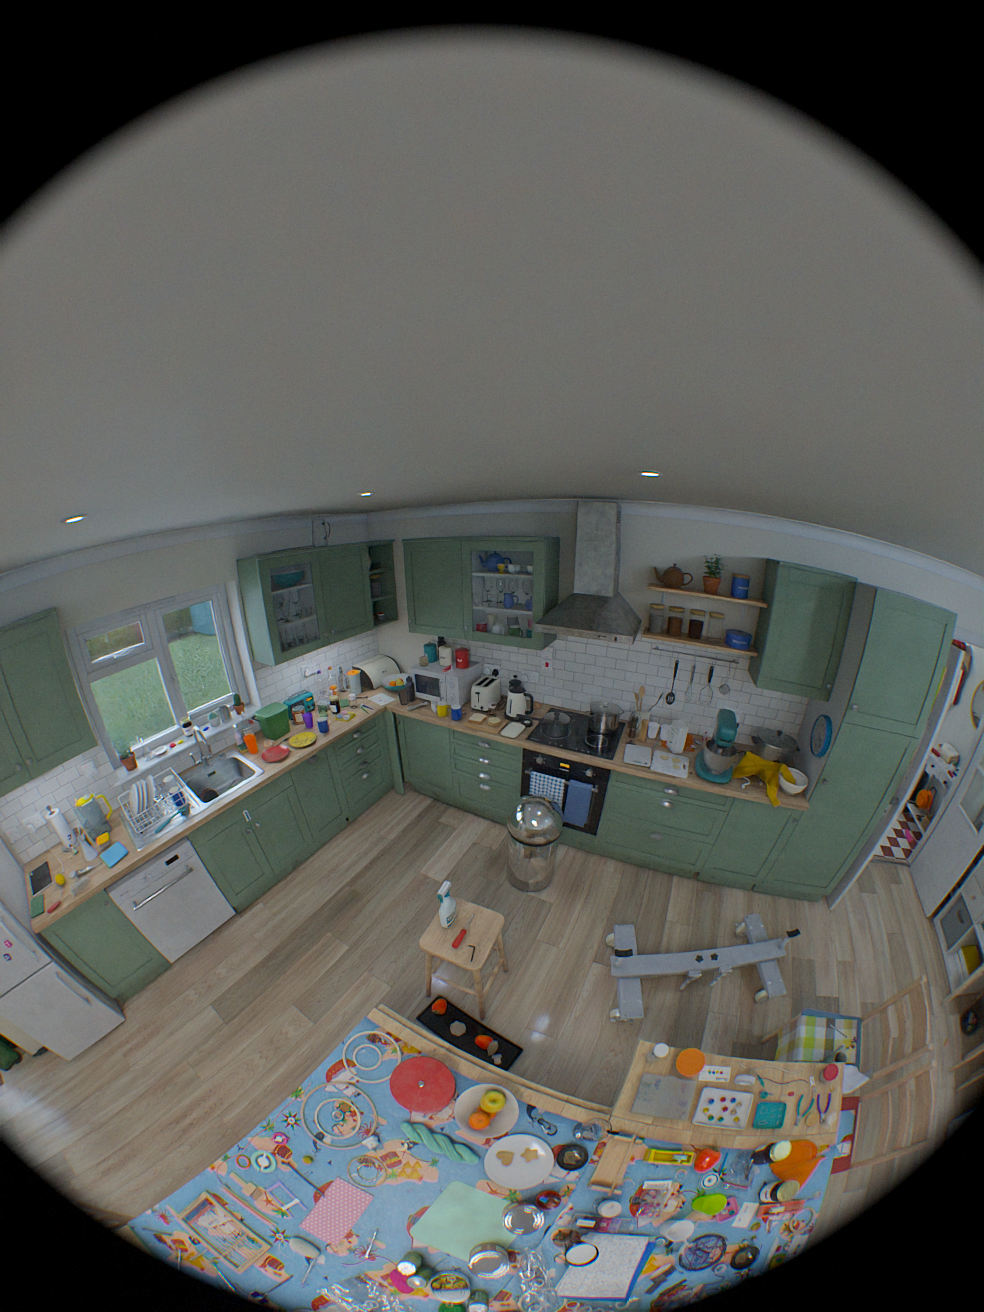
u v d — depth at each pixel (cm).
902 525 72.3
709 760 187.5
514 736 247.8
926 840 145.5
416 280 19.0
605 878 234.1
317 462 85.9
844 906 157.5
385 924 205.1
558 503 230.7
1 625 88.5
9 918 56.0
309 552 236.8
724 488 111.2
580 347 30.8
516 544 226.6
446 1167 46.5
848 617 138.6
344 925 201.8
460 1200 35.4
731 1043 107.2
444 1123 61.2
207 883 169.9
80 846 124.7
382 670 337.3
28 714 94.8
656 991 150.0
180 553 180.7
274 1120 52.4
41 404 14.3
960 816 110.1
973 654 140.7
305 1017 139.6
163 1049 93.2
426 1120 61.9
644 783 211.9
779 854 175.7
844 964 119.0
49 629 101.3
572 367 36.5
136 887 128.4
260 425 48.7
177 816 164.4
